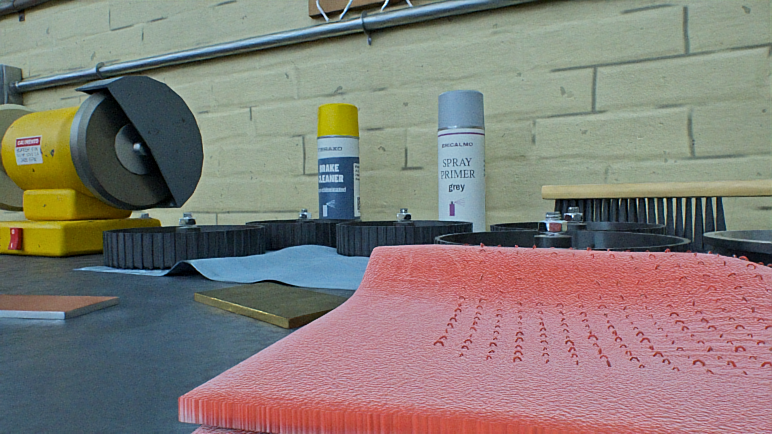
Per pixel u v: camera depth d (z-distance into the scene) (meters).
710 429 0.077
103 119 0.555
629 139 0.689
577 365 0.112
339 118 0.743
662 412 0.083
